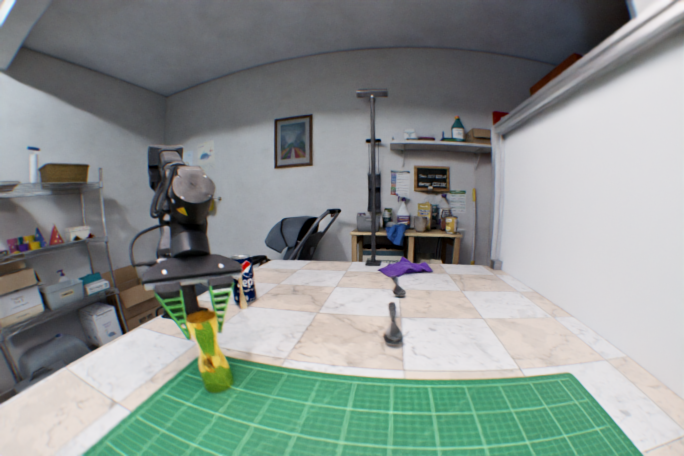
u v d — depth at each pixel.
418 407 0.259
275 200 2.020
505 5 0.884
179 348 0.367
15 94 0.573
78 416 0.173
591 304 0.386
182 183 0.265
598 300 0.366
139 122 1.694
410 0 1.008
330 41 1.479
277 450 0.200
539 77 1.404
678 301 0.181
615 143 0.291
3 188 0.597
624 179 0.285
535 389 0.256
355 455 0.198
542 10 0.819
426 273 0.849
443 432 0.218
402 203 1.791
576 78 0.318
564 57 1.187
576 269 0.444
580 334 0.368
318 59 1.673
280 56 1.634
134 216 1.831
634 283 0.274
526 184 0.667
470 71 1.513
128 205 1.750
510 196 0.788
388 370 0.337
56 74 0.792
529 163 0.635
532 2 0.787
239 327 0.462
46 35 0.533
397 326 0.447
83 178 1.095
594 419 0.181
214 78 1.808
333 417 0.248
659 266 0.221
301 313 0.537
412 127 1.712
